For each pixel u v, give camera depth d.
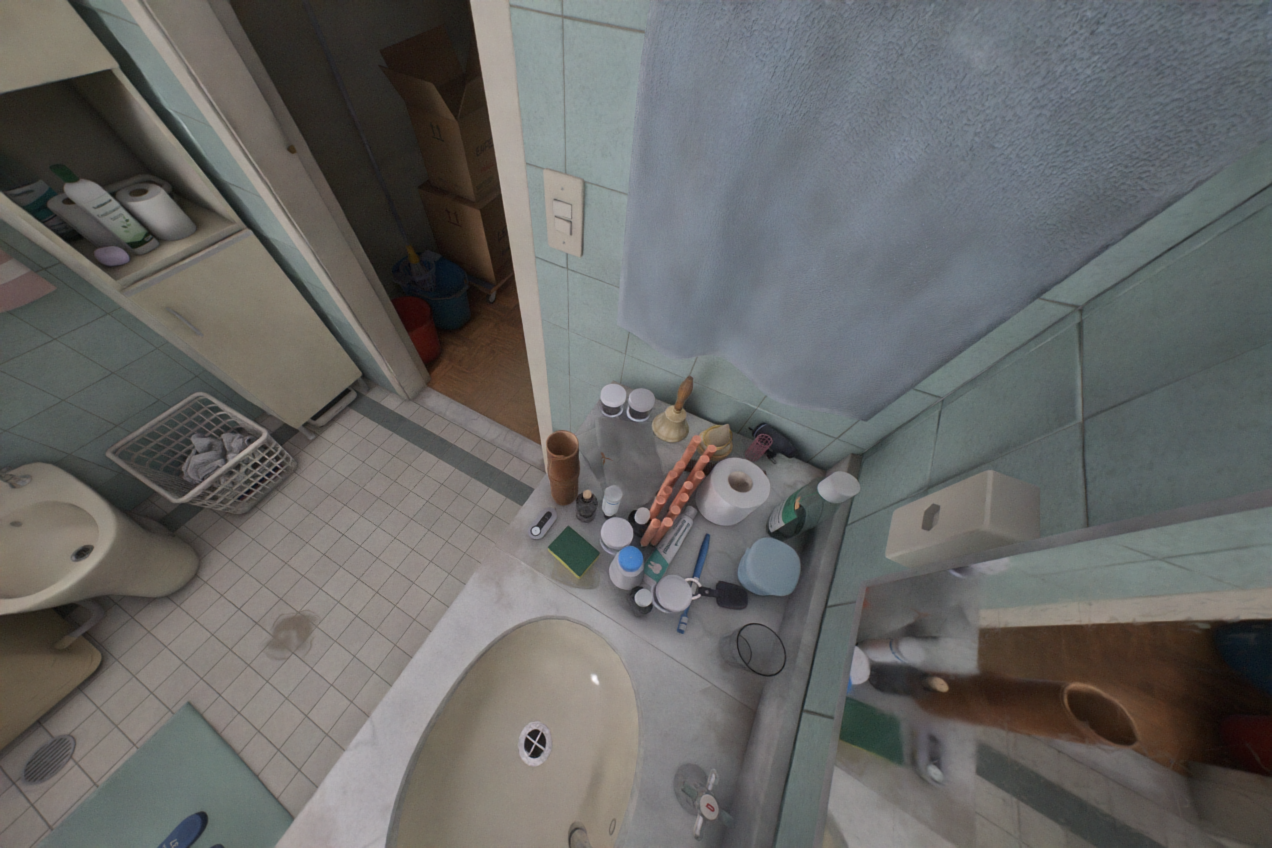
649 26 0.368
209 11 0.877
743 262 0.489
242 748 1.220
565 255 0.699
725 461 0.650
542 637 0.706
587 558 0.639
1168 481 0.273
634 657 0.586
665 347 0.623
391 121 1.807
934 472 0.485
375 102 1.720
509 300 2.297
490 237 1.948
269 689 1.295
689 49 0.365
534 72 0.509
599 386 0.955
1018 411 0.416
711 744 0.533
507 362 2.041
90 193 1.024
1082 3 0.266
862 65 0.327
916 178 0.348
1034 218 0.339
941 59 0.305
